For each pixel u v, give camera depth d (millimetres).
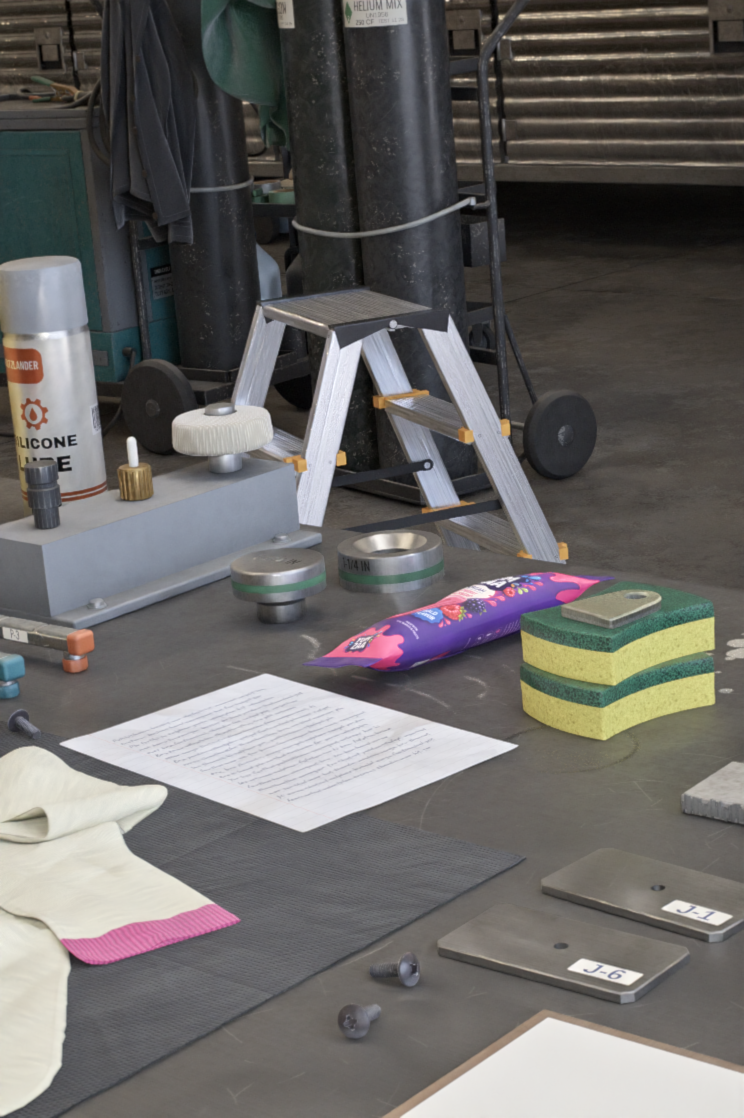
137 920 1053
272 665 1414
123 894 1088
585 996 960
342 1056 927
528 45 8598
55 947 1033
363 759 1243
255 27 5607
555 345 7154
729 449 5684
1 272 1737
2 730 1335
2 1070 931
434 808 1171
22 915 1065
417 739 1266
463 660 1393
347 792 1199
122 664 1440
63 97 6489
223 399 6124
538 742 1249
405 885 1079
